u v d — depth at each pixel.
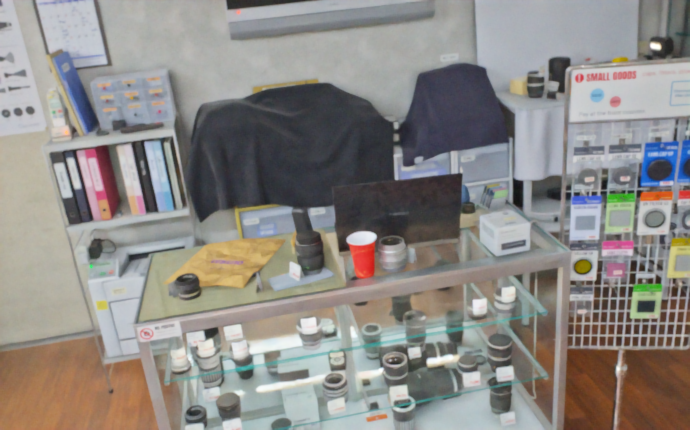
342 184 2.751
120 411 2.826
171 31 2.775
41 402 2.938
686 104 1.768
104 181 2.649
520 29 3.026
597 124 2.807
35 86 2.993
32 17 2.657
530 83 2.860
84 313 3.440
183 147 2.916
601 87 1.782
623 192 3.238
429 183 1.787
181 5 2.745
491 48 3.028
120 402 2.886
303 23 2.772
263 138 2.657
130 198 2.675
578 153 1.814
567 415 2.550
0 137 3.046
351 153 2.731
